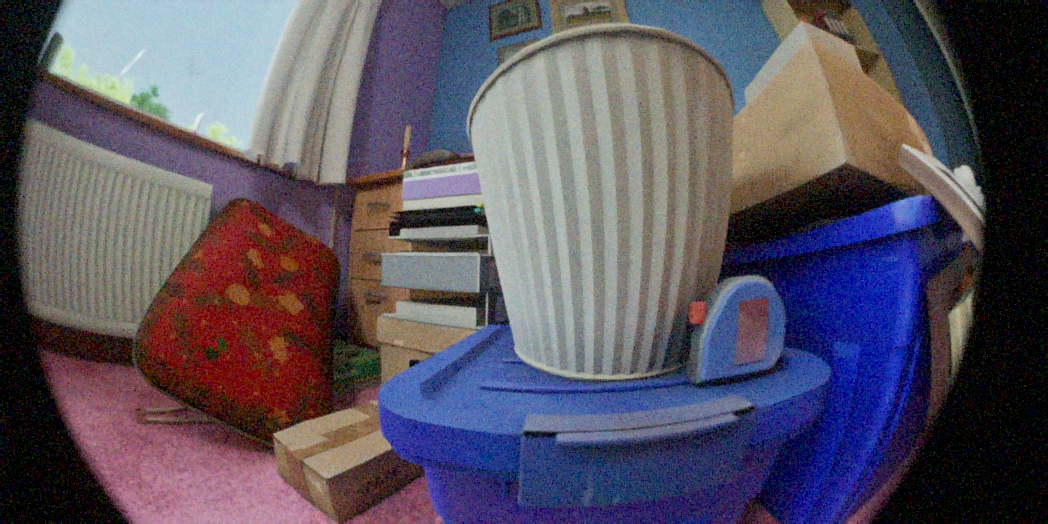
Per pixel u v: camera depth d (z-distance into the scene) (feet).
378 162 4.954
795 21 2.893
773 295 0.465
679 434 0.307
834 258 0.606
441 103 6.418
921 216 0.208
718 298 0.524
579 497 0.329
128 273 1.177
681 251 0.568
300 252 2.589
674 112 0.547
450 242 2.542
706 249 0.598
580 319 0.638
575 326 0.643
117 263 1.071
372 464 1.067
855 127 0.452
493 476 0.390
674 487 0.299
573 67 0.578
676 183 0.560
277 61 2.648
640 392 0.538
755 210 1.010
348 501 0.858
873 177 0.422
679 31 4.651
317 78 3.131
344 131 3.677
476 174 2.230
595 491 0.327
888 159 0.403
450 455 0.397
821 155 0.559
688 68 0.541
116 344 0.941
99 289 0.823
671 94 0.542
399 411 0.446
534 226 0.700
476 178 2.223
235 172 2.634
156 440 0.560
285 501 0.773
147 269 1.388
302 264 2.474
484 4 6.649
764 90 0.864
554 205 0.652
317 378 1.726
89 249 0.773
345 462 0.977
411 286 2.132
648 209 0.563
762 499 0.587
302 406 1.445
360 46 3.888
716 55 4.298
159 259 1.529
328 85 3.613
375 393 2.636
